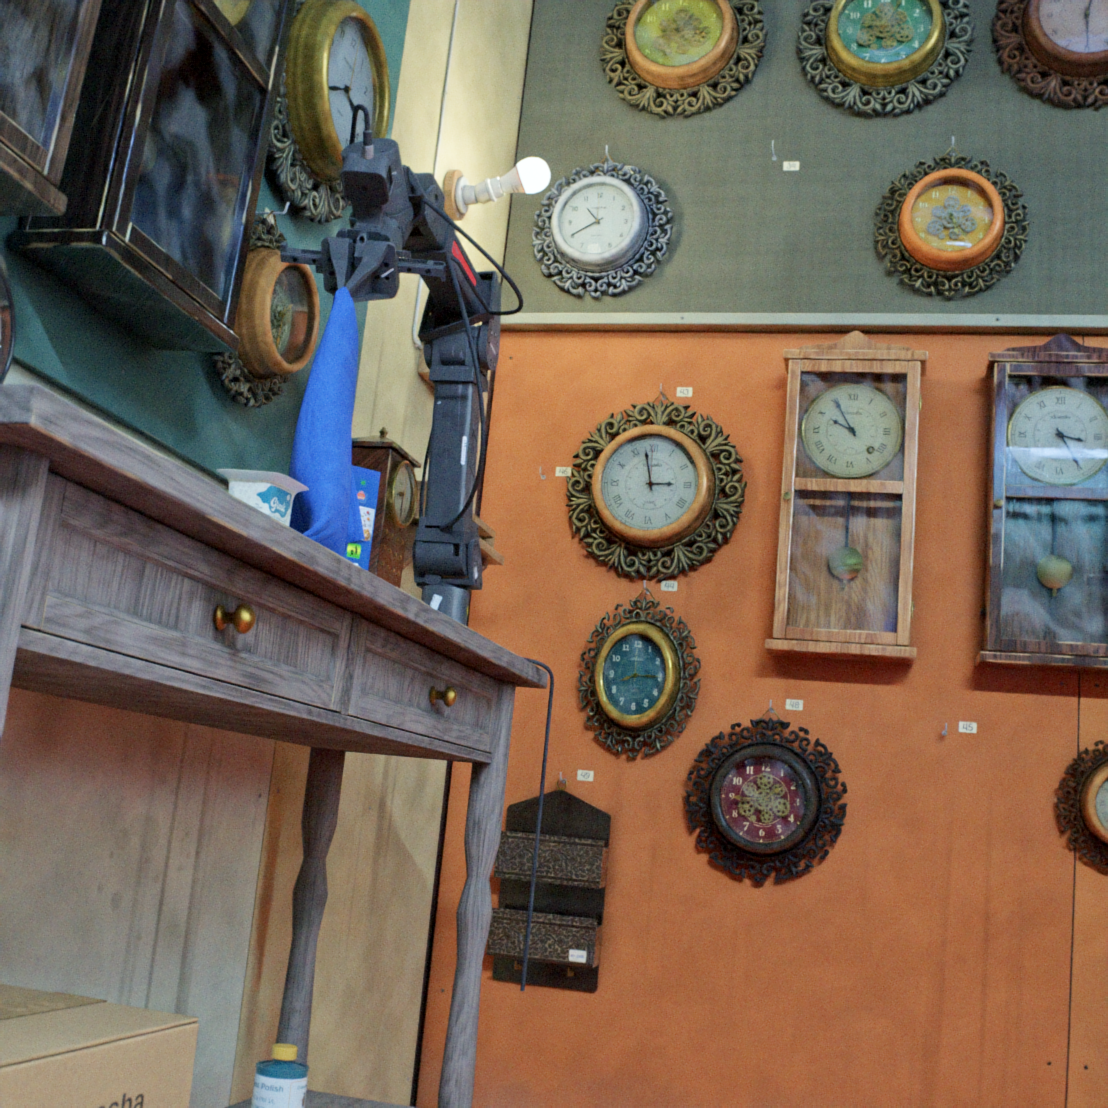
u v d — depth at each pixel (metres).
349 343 1.250
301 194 1.707
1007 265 2.450
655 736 2.425
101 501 0.827
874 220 2.531
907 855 2.275
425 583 1.648
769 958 2.290
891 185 2.503
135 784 1.443
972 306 2.448
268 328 1.519
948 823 2.271
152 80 1.196
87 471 0.776
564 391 2.620
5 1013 0.921
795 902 2.301
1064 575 2.283
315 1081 1.949
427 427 2.307
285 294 1.625
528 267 2.681
